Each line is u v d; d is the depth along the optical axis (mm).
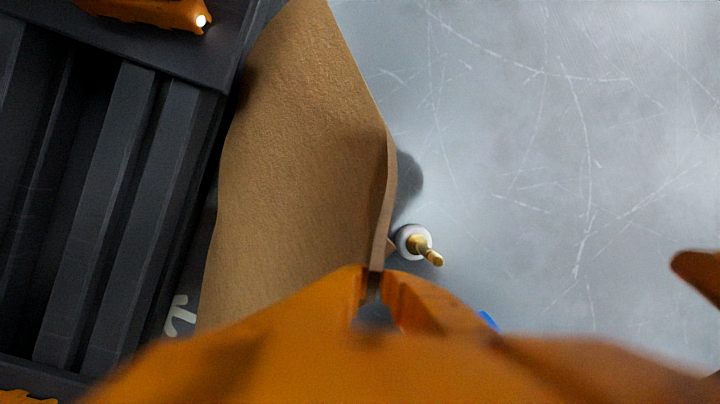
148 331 160
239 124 139
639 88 185
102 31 120
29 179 150
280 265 123
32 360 134
